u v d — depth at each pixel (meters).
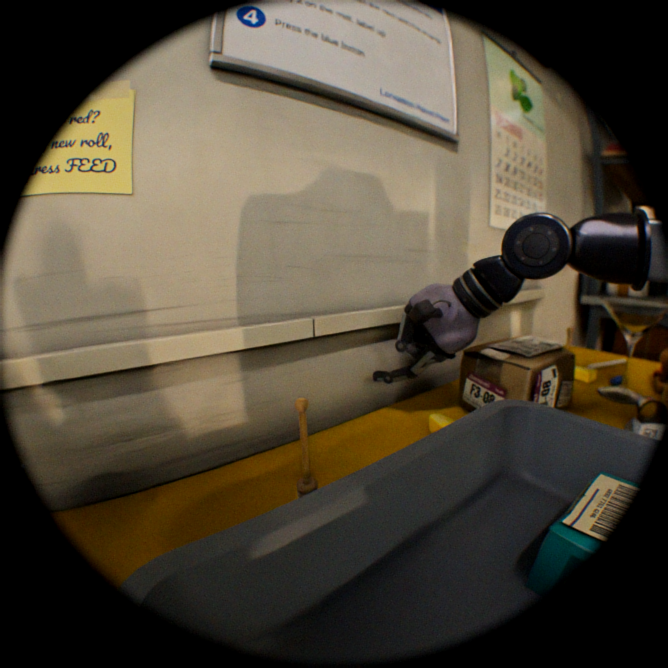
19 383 0.215
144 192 0.265
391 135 0.418
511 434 0.294
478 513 0.245
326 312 0.404
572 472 0.251
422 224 0.482
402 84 0.405
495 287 0.315
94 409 0.268
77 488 0.265
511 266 0.299
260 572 0.152
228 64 0.273
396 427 0.407
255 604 0.147
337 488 0.193
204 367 0.325
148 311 0.285
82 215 0.239
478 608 0.162
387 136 0.414
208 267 0.311
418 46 0.411
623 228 0.234
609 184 1.158
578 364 0.625
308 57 0.321
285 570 0.159
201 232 0.301
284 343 0.376
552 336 0.905
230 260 0.323
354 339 0.440
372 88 0.378
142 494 0.278
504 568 0.189
